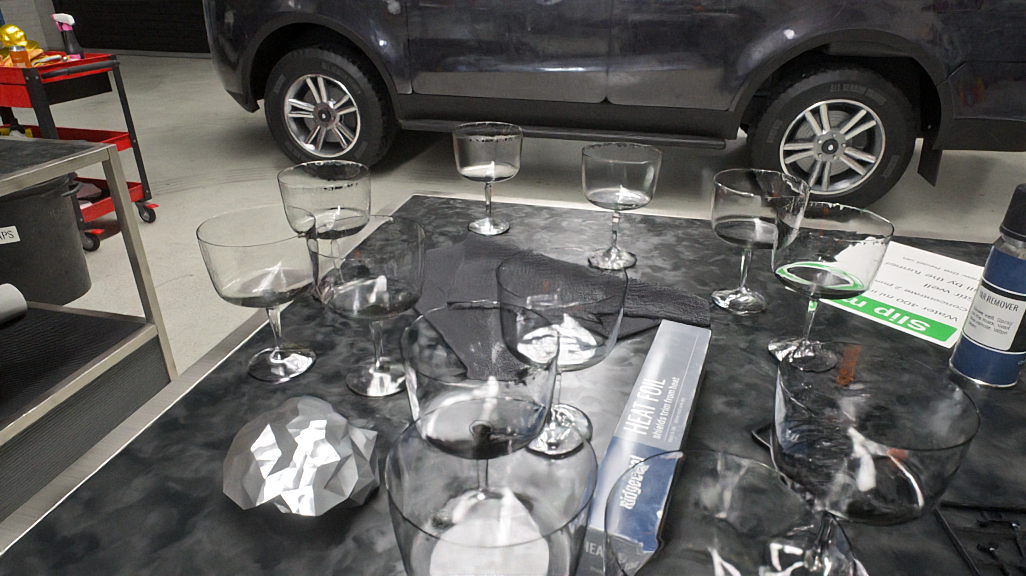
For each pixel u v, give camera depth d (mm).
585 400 674
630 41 3252
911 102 3412
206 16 3826
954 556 500
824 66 3234
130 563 487
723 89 3257
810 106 3222
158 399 669
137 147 3192
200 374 710
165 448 602
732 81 3225
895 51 3138
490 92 3546
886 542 511
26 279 2411
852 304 869
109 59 2989
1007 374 690
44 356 1638
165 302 2567
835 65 3200
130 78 7366
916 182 4088
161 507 537
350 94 3737
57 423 1518
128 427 628
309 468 511
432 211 1180
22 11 9019
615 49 3285
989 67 2969
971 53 2960
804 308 859
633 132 3494
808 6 3011
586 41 3299
